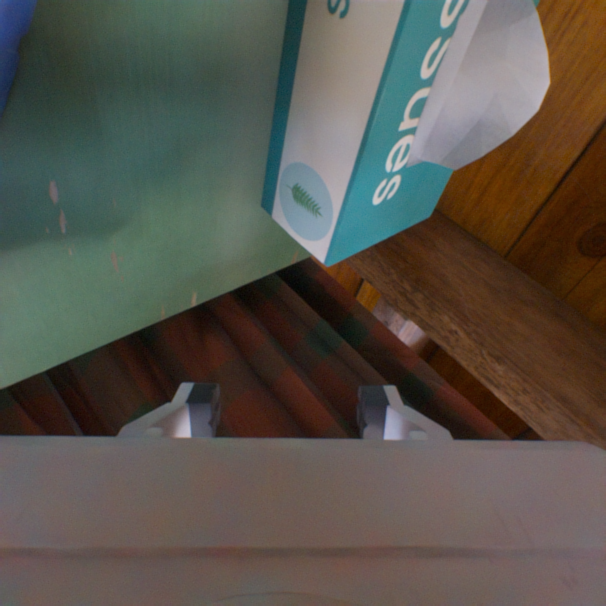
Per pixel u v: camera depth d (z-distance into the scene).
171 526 0.093
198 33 0.190
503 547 0.091
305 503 0.100
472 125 0.229
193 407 0.155
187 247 0.279
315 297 0.481
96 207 0.214
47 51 0.157
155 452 0.115
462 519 0.097
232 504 0.099
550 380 0.381
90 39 0.164
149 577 0.084
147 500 0.099
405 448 0.120
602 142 0.393
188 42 0.190
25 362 0.251
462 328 0.406
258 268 0.354
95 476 0.106
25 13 0.126
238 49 0.209
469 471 0.112
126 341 0.330
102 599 0.080
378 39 0.181
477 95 0.221
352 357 0.400
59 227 0.208
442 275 0.450
